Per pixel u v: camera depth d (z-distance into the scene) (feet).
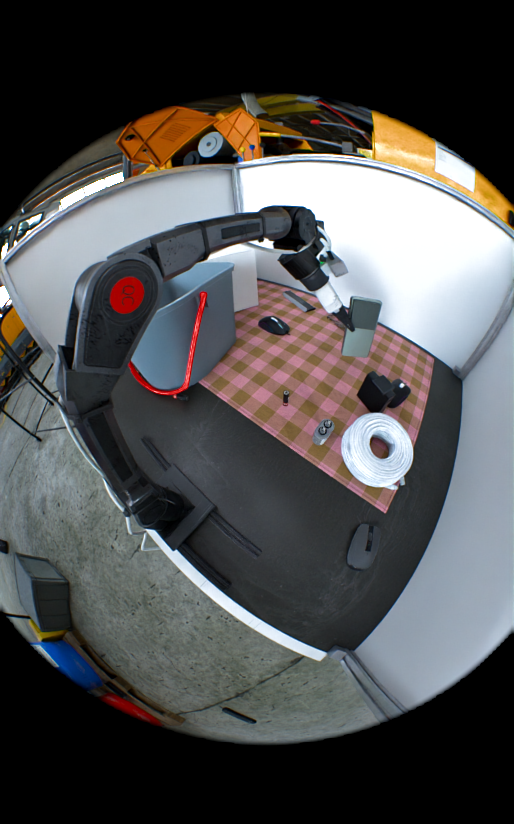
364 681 0.269
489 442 0.904
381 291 1.984
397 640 0.483
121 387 1.921
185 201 1.428
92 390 0.393
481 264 0.740
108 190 0.580
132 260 0.278
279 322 2.128
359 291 2.200
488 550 0.425
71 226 0.629
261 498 1.336
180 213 1.539
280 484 1.380
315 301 2.578
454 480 1.196
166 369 1.550
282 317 2.358
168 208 1.367
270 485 1.379
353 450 1.293
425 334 1.947
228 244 0.511
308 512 1.271
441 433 1.489
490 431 0.935
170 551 1.146
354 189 1.058
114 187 0.598
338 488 1.341
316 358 1.967
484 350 1.316
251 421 1.639
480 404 1.223
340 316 1.144
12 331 5.139
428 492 1.241
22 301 0.673
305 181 1.237
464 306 1.275
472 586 0.360
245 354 2.028
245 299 2.375
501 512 0.485
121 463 0.610
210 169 1.131
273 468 1.441
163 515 0.986
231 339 2.021
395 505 1.232
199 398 1.777
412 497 1.243
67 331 0.363
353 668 0.435
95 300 0.264
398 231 1.217
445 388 1.758
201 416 1.682
